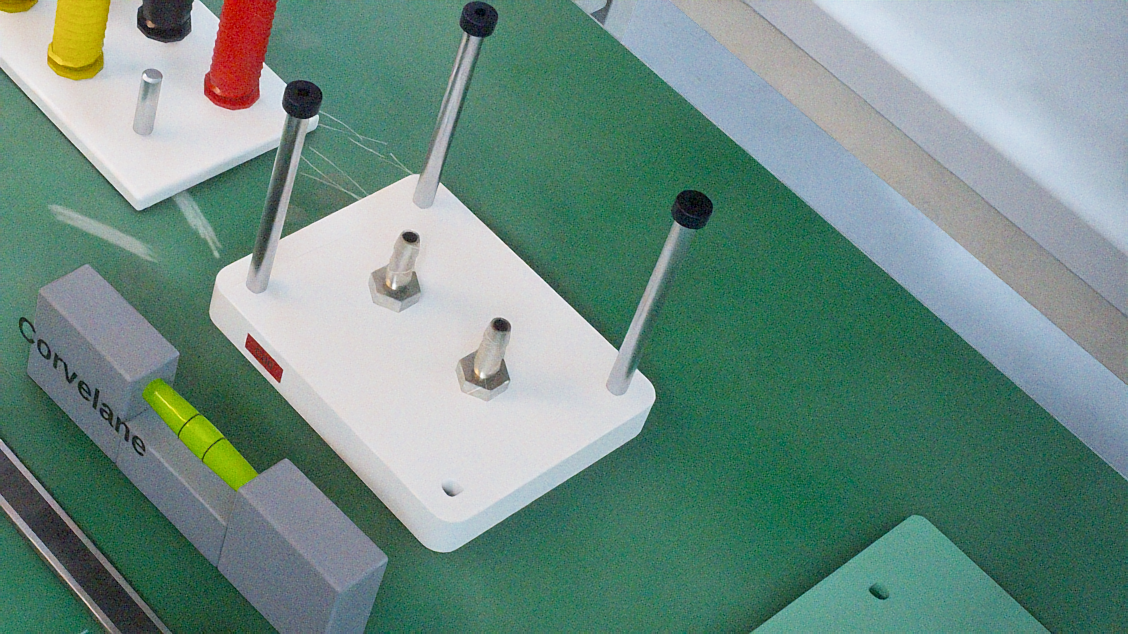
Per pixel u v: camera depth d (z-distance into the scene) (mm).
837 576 811
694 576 809
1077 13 1083
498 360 816
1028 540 851
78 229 867
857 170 2197
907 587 814
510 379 833
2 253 852
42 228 864
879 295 926
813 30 1061
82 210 874
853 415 877
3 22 926
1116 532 862
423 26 987
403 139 935
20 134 896
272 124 915
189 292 856
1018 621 813
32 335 800
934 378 899
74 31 895
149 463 776
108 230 870
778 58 1133
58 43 905
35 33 926
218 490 766
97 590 754
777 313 907
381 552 735
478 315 851
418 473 795
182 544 777
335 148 924
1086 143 1018
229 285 838
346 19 980
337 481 808
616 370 830
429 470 796
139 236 871
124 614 749
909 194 1101
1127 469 1993
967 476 867
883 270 936
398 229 874
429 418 813
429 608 778
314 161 917
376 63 964
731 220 939
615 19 2122
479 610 782
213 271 866
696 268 916
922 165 1088
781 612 796
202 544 772
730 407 868
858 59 1047
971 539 846
